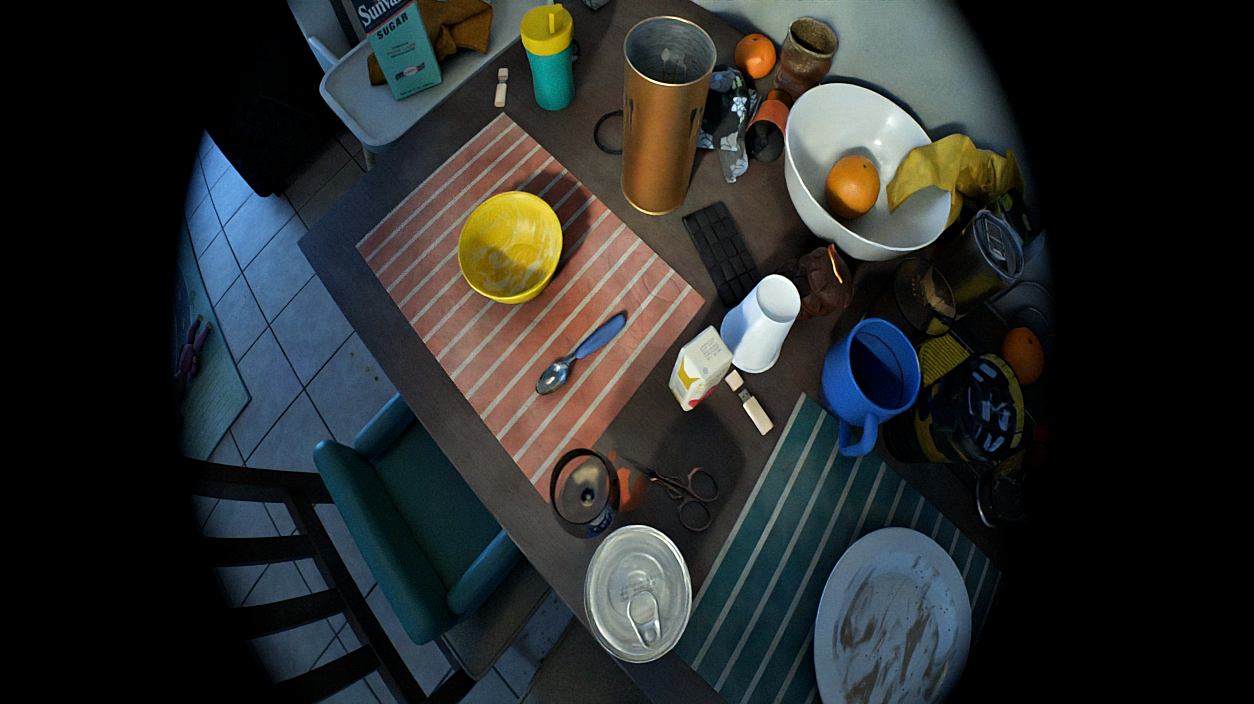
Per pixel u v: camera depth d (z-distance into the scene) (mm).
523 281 516
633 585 311
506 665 1007
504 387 473
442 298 511
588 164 585
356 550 1092
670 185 512
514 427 458
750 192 569
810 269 440
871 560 393
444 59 671
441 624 500
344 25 788
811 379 479
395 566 496
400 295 513
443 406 468
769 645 385
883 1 509
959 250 446
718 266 521
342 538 1101
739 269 519
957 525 420
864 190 493
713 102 580
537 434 456
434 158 590
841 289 435
